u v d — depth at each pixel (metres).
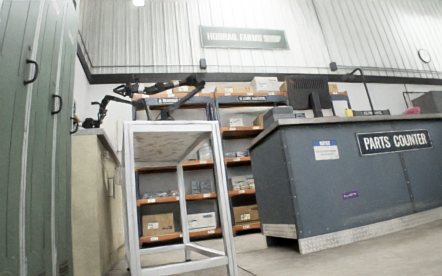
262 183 2.363
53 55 1.223
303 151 1.974
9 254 0.719
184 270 1.170
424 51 6.219
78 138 1.552
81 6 3.663
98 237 1.420
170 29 4.898
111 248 1.792
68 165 1.403
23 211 0.843
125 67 4.498
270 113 2.187
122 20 4.752
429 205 2.078
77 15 1.692
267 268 1.485
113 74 4.394
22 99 0.891
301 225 1.804
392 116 2.218
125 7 4.851
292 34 5.462
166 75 4.582
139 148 1.735
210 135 1.445
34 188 0.950
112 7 4.796
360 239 1.859
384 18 6.316
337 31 5.781
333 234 1.829
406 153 2.178
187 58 4.787
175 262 2.061
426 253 1.164
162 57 4.690
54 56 1.243
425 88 5.901
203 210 4.074
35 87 1.009
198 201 4.098
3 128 0.753
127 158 1.236
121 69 4.473
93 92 4.259
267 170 2.247
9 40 0.795
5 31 0.765
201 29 5.006
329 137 2.057
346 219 1.886
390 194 2.025
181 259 2.181
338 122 2.103
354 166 2.029
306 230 1.802
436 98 2.582
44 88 1.107
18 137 0.850
